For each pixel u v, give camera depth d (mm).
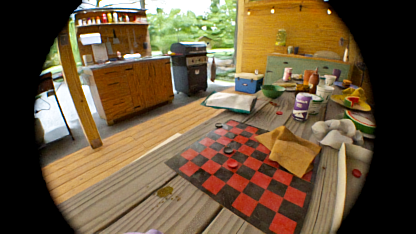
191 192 340
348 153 406
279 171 381
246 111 669
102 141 1861
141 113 2633
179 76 3300
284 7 2703
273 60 2863
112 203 310
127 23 2307
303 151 418
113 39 2315
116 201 316
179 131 2041
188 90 3277
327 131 487
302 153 409
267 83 3119
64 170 1369
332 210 270
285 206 292
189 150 473
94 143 1698
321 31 2461
